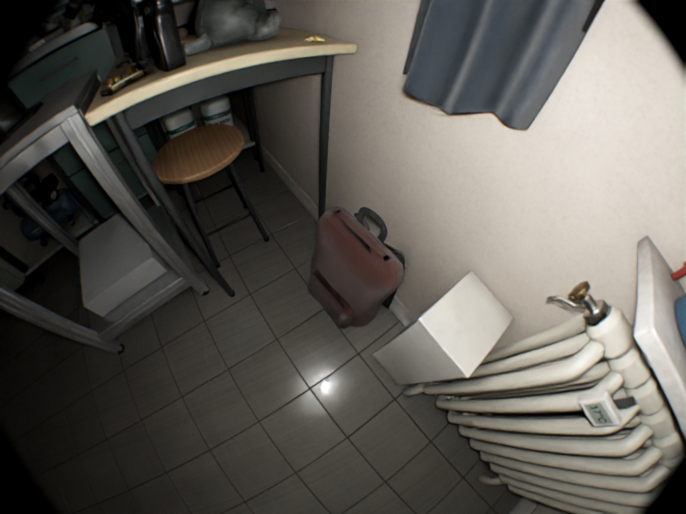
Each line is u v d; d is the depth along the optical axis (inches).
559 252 11.51
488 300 17.38
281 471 21.89
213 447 22.05
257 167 47.69
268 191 44.20
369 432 25.59
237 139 24.33
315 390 27.76
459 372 15.10
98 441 17.86
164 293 26.11
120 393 22.50
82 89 9.05
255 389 26.82
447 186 16.77
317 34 16.00
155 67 10.53
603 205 8.12
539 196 11.22
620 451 5.35
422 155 17.13
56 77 12.06
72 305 26.75
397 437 25.44
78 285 28.49
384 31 12.73
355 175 25.85
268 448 23.20
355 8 12.86
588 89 6.11
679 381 2.76
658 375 3.49
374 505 20.49
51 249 26.06
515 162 11.50
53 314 14.47
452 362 14.93
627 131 5.54
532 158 10.49
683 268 4.55
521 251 13.95
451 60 8.57
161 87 9.17
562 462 9.33
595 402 6.08
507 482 16.63
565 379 7.90
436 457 24.14
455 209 17.25
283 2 17.49
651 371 5.07
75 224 29.57
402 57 13.21
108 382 22.73
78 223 29.78
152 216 31.51
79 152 9.60
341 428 25.58
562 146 8.72
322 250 24.94
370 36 13.83
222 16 10.10
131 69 8.64
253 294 33.40
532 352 11.84
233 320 31.04
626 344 5.98
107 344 22.20
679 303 3.98
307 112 26.65
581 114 7.05
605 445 6.37
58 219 26.42
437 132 14.89
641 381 5.27
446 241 19.73
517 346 14.63
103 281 21.12
